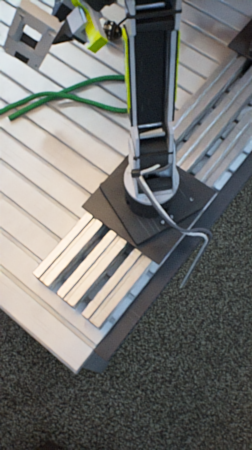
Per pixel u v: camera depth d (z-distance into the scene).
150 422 1.391
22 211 0.825
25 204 0.817
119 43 0.968
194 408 1.406
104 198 0.770
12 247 0.784
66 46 0.965
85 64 0.945
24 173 0.843
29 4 0.714
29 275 0.764
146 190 0.632
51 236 0.793
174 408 1.406
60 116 0.893
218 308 1.530
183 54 0.955
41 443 1.369
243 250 1.612
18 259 0.776
